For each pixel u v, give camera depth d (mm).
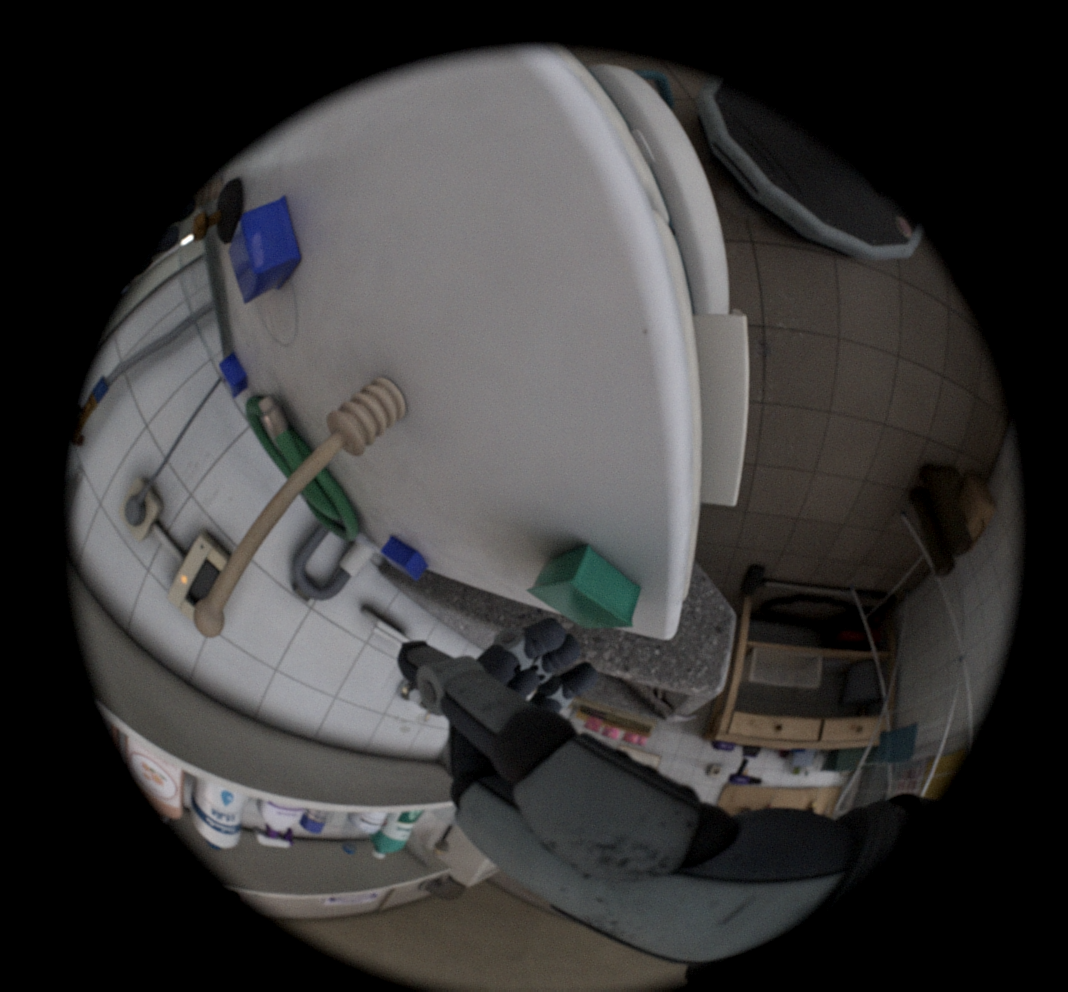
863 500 617
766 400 644
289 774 192
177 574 143
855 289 213
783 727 795
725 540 1174
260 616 294
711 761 1075
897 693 458
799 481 762
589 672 104
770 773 838
